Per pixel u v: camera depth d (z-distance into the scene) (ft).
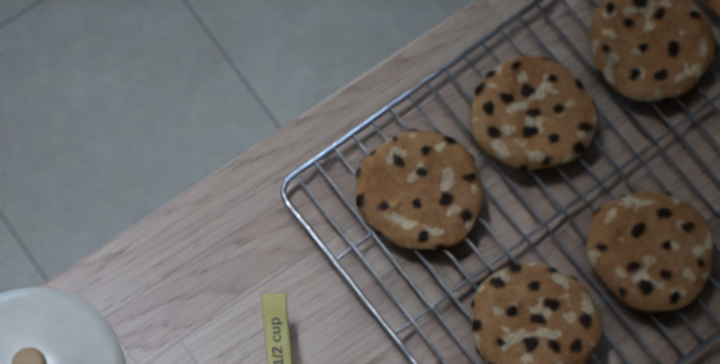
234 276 4.369
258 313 4.345
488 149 4.338
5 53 7.203
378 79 4.488
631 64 4.386
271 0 7.239
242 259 4.379
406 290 4.352
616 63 4.387
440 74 4.431
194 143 7.094
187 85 7.155
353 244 4.383
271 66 7.168
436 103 4.469
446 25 4.520
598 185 4.355
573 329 4.219
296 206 4.410
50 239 7.007
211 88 7.150
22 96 7.156
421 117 4.461
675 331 4.315
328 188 4.420
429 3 7.223
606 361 4.299
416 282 4.356
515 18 4.459
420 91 4.478
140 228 4.403
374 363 4.309
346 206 4.407
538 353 4.210
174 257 4.383
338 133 4.455
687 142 4.432
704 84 4.469
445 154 4.330
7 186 7.064
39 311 3.859
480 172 4.423
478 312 4.245
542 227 4.334
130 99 7.145
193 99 7.140
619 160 4.424
